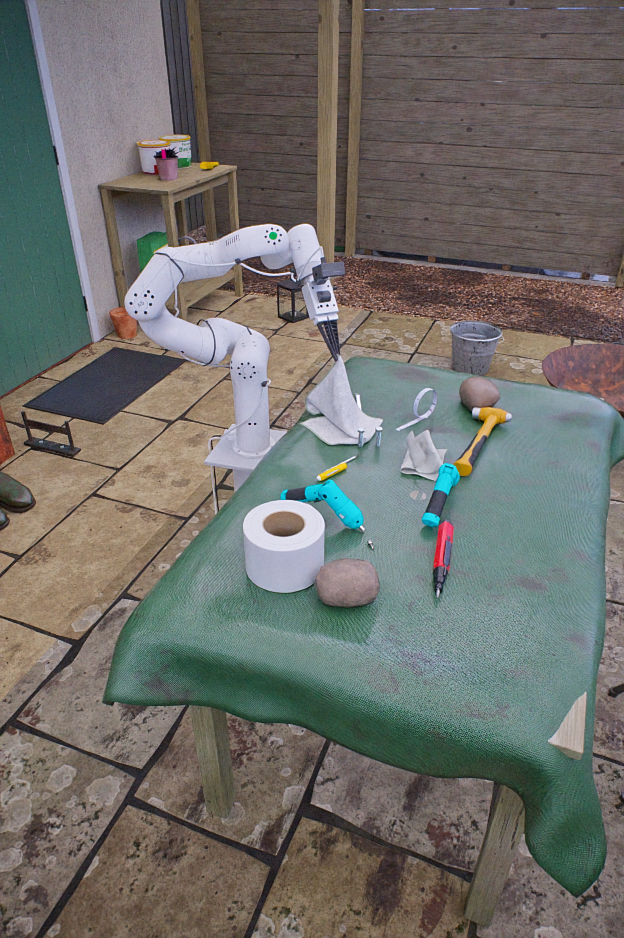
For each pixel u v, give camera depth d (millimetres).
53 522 2582
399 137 4967
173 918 1441
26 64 3158
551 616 1180
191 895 1479
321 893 1481
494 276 5095
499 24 4376
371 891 1485
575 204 4770
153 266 1567
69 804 1649
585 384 3126
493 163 4825
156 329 1690
